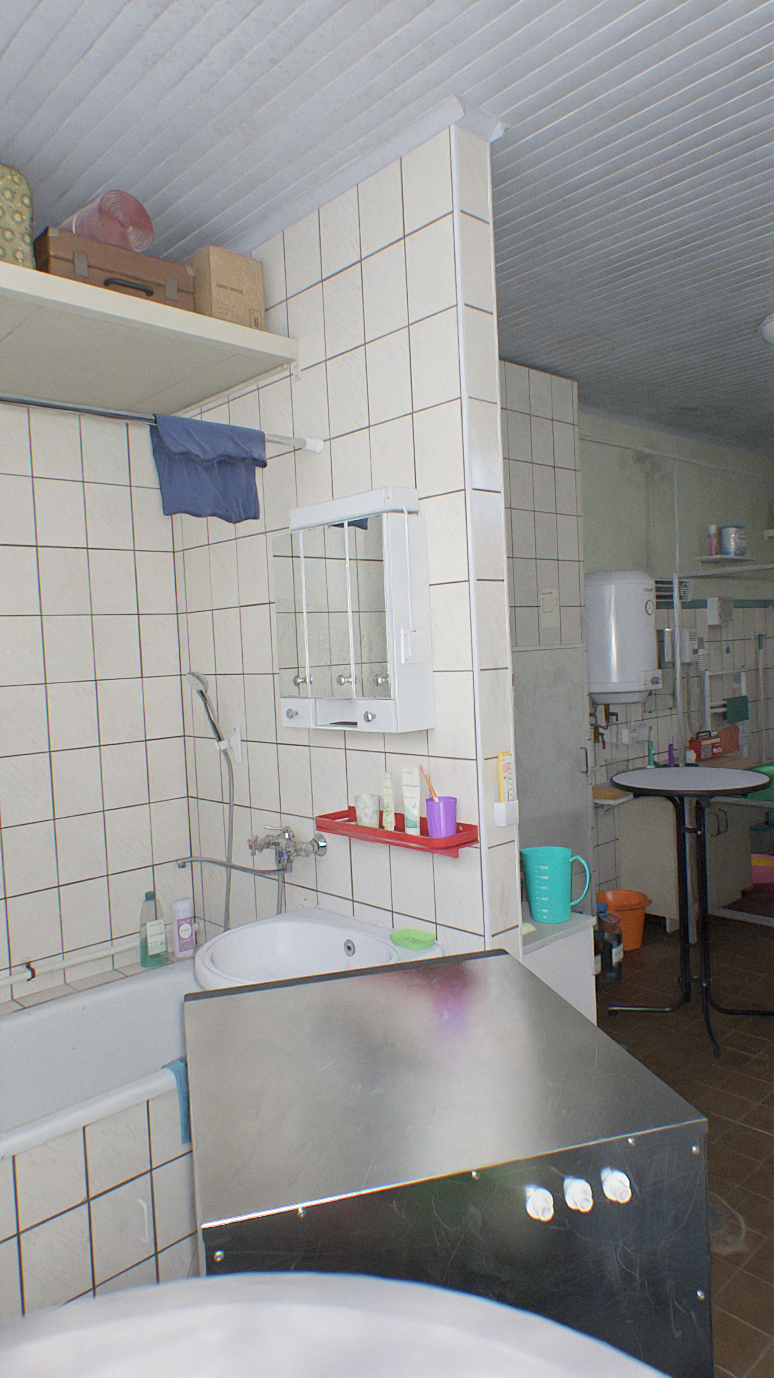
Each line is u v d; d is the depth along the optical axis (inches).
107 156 82.94
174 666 117.36
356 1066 52.24
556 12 66.61
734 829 195.45
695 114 80.62
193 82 72.81
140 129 78.94
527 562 150.58
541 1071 50.60
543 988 62.59
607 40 70.00
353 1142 44.24
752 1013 138.90
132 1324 10.05
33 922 104.74
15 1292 73.54
